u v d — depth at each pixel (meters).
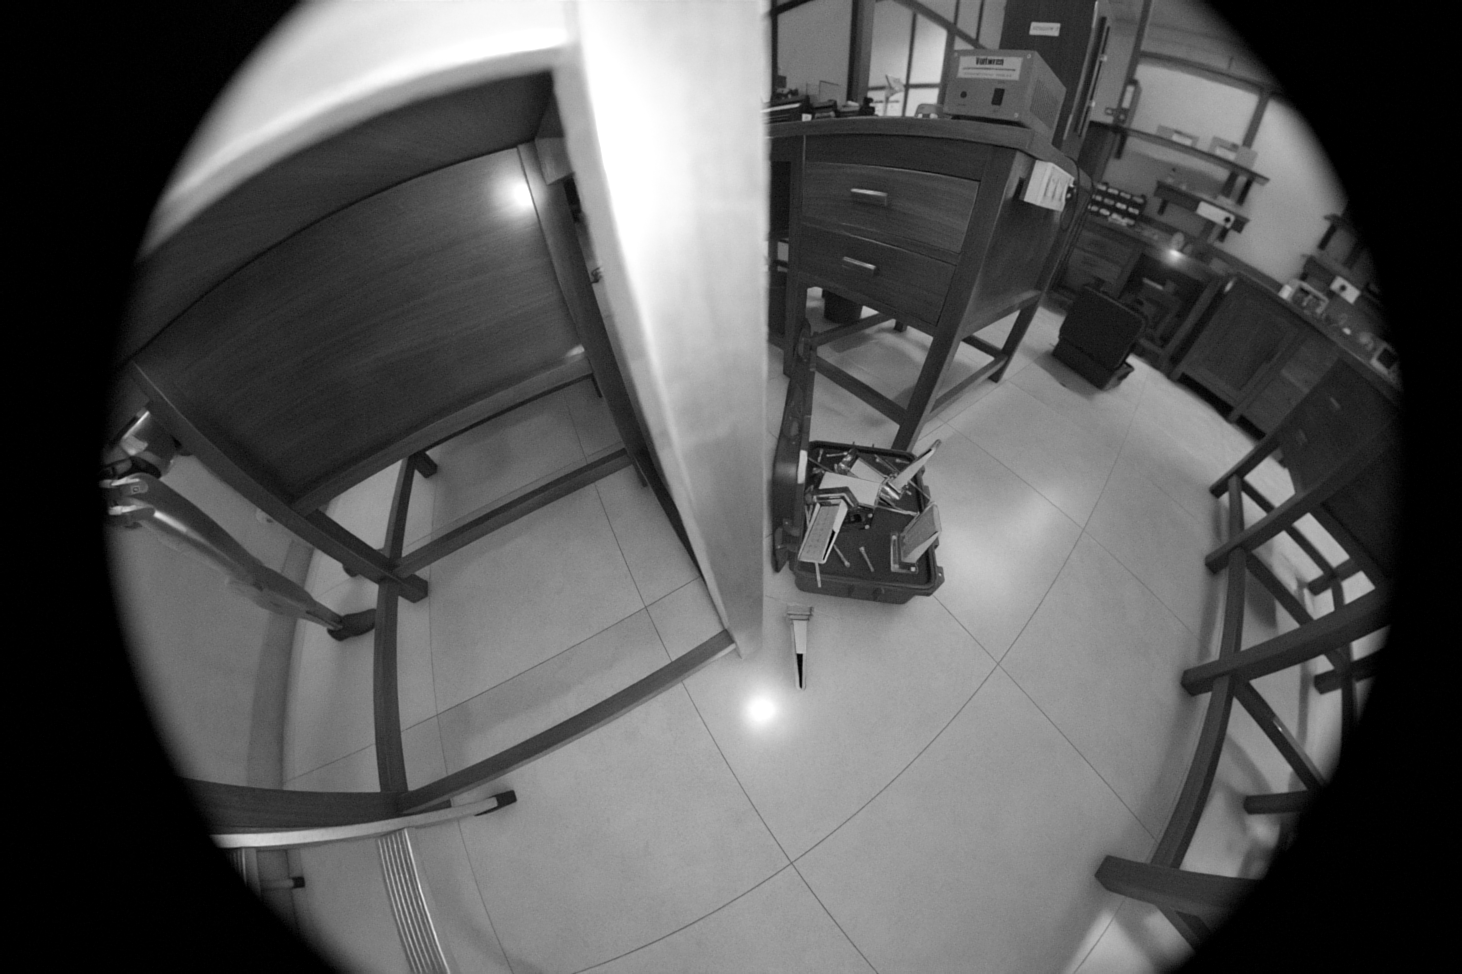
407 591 0.662
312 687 0.486
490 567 0.786
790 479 0.433
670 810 0.458
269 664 0.438
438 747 0.478
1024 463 0.995
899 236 0.668
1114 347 1.154
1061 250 0.846
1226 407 1.303
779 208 1.389
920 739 0.523
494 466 1.046
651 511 0.910
